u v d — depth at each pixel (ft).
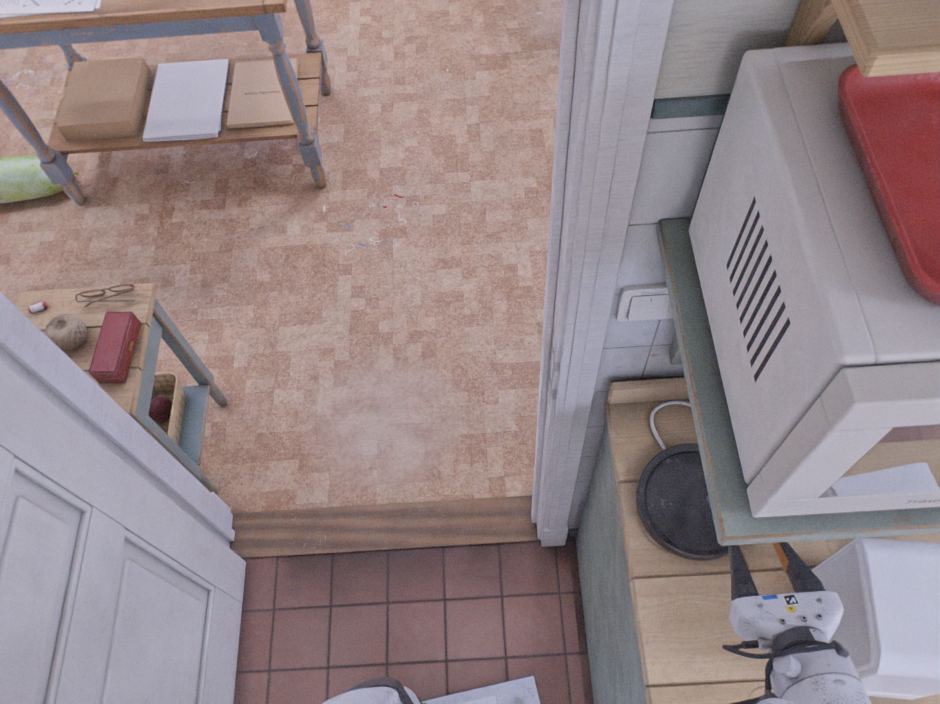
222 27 7.054
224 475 7.363
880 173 1.838
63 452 4.091
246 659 6.566
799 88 2.105
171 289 8.412
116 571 4.576
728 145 2.373
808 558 3.843
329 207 8.843
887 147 1.967
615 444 4.177
